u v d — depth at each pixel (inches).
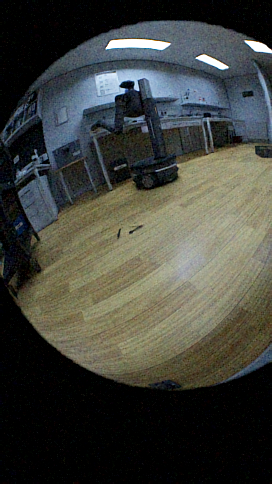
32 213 37.98
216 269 17.56
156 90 83.56
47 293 14.25
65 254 25.80
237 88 116.02
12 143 27.20
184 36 30.78
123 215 38.10
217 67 85.46
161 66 74.52
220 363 5.18
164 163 48.96
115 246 26.49
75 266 22.00
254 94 104.13
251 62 54.67
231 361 4.93
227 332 9.01
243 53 41.70
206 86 110.29
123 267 21.10
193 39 34.75
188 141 119.78
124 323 11.89
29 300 9.65
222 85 123.94
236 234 22.62
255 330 7.76
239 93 119.24
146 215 35.45
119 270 20.57
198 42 38.94
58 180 64.58
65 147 46.90
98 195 62.99
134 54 50.05
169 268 19.62
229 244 21.07
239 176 46.59
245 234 21.95
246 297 12.28
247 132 146.11
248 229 22.79
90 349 6.64
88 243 28.82
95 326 10.81
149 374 4.53
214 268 17.81
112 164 68.25
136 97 38.06
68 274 19.88
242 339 7.41
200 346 8.23
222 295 13.71
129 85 38.51
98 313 12.97
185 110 103.89
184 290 15.74
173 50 53.01
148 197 45.78
